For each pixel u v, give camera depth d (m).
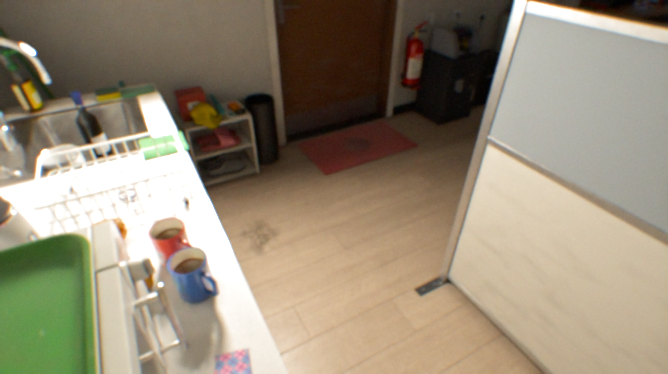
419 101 3.361
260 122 2.534
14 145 1.283
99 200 1.033
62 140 1.561
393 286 1.865
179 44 2.220
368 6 2.789
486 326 1.685
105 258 0.532
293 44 2.664
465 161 2.781
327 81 2.971
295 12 2.546
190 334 0.729
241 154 2.783
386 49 3.036
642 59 0.886
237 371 0.668
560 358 1.378
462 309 1.757
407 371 1.523
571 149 1.102
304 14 2.584
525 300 1.444
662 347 1.046
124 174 1.111
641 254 1.021
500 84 1.242
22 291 0.480
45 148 1.464
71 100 1.623
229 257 0.890
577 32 0.993
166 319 0.756
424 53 3.123
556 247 1.251
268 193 2.476
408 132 3.143
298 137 3.080
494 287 1.576
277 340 1.634
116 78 2.156
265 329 0.738
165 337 0.724
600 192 1.066
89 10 1.927
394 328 1.678
